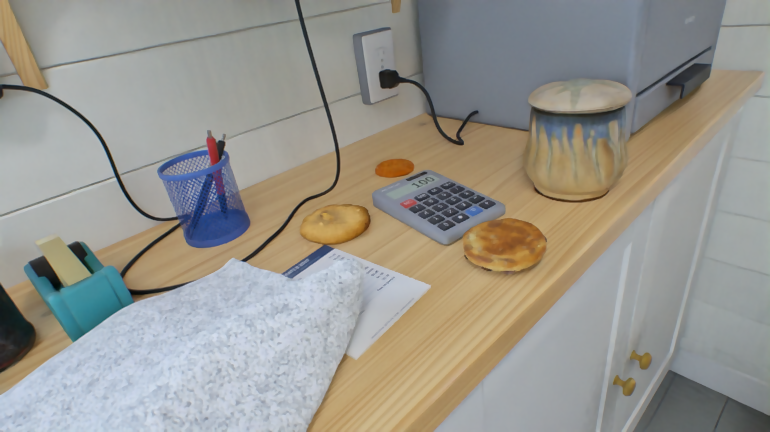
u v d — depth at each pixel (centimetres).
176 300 41.4
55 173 51.6
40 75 47.7
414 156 71.0
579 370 64.2
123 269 50.5
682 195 79.2
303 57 69.6
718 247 110.1
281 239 52.9
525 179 58.8
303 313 32.1
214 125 62.9
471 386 34.3
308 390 29.7
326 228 51.1
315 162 74.3
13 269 51.3
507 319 36.5
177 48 56.9
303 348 31.2
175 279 48.2
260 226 56.5
